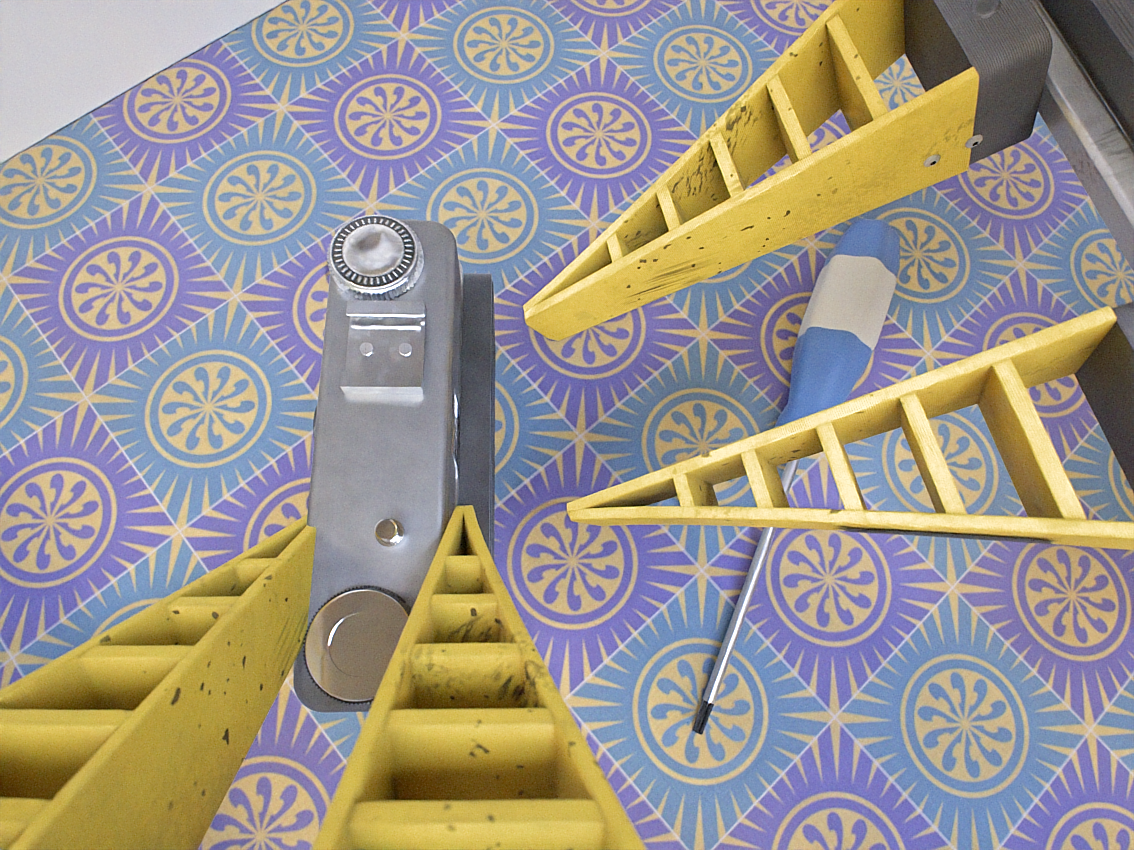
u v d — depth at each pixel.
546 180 0.330
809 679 0.266
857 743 0.260
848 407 0.112
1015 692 0.269
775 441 0.119
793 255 0.324
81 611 0.260
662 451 0.292
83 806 0.069
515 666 0.094
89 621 0.259
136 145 0.325
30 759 0.081
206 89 0.337
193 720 0.090
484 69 0.349
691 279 0.154
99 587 0.263
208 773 0.094
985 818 0.254
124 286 0.302
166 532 0.271
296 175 0.324
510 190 0.327
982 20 0.110
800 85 0.137
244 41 0.347
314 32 0.351
